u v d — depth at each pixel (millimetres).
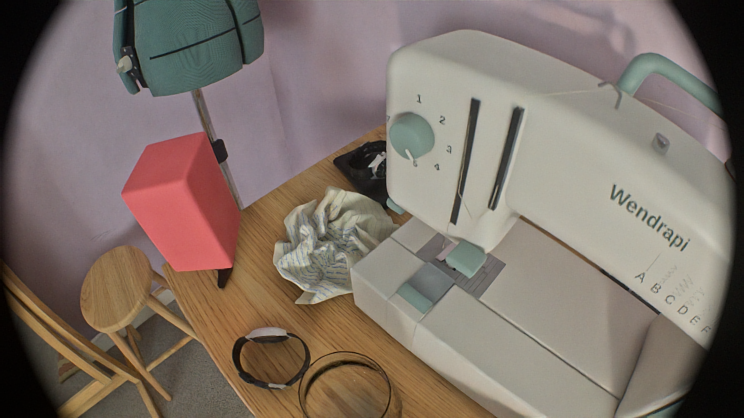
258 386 281
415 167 218
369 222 411
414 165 216
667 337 170
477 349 247
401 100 193
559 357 232
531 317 261
